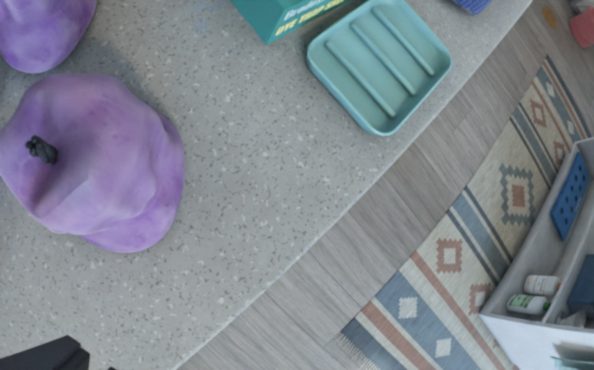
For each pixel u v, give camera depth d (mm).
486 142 1497
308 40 269
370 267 1243
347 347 1174
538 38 1815
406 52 291
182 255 221
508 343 1230
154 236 201
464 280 1352
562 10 2051
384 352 1206
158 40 236
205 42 246
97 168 109
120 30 228
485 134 1503
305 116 259
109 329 198
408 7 287
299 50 266
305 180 252
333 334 1168
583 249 1084
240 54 252
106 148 114
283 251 240
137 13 234
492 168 1481
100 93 119
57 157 111
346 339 1175
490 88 1564
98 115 116
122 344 199
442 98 300
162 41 237
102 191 111
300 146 255
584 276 1014
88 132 112
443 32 315
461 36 322
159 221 194
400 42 289
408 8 288
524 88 1662
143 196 147
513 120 1579
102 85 121
